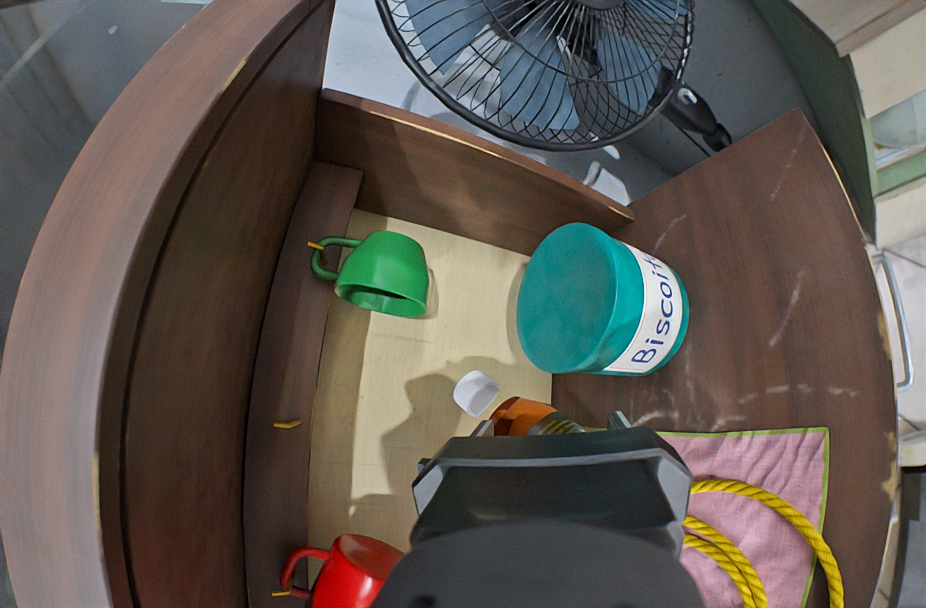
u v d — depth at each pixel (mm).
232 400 180
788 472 159
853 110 203
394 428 356
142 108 67
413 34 577
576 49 387
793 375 180
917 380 307
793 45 294
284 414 236
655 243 346
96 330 52
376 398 356
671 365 298
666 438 279
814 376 163
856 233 140
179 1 89
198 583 89
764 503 162
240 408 201
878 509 82
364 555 210
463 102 577
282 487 216
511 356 452
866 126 197
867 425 112
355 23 514
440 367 402
